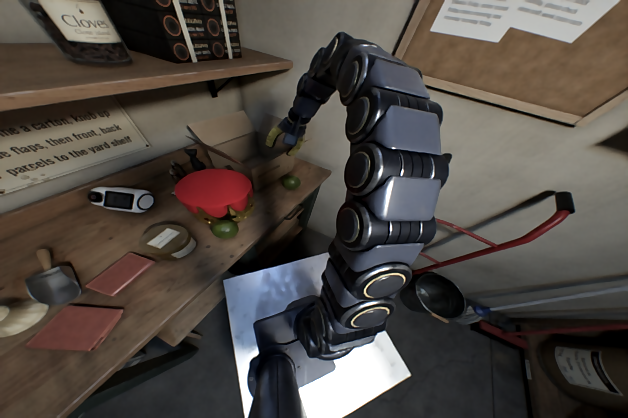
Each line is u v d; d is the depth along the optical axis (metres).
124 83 0.317
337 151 0.854
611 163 0.504
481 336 1.238
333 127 0.769
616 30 0.350
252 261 0.807
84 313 0.401
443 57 0.472
